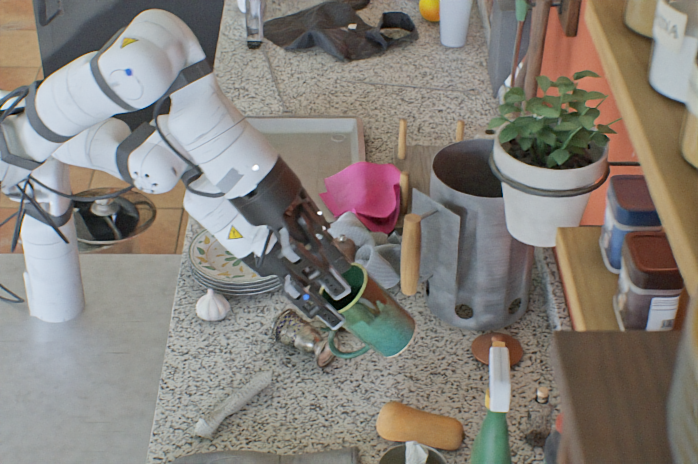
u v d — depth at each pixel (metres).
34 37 5.047
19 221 1.965
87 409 2.067
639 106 1.030
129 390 2.106
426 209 2.013
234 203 1.334
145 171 1.557
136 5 3.454
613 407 0.618
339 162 2.542
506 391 1.611
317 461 1.829
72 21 3.445
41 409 2.065
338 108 2.740
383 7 3.173
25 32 5.083
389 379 2.011
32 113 1.365
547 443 1.718
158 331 2.234
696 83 0.920
